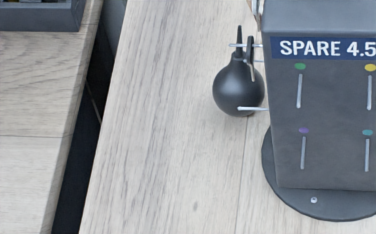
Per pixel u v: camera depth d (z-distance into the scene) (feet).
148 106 3.742
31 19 4.222
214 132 3.636
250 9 3.955
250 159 3.549
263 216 3.409
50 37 4.266
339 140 3.075
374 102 2.885
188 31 3.930
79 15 4.259
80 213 4.974
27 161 3.907
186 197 3.492
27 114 4.041
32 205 3.786
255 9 2.995
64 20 4.200
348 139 3.064
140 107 3.744
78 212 4.938
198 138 3.629
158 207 3.482
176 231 3.418
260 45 2.892
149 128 3.683
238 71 3.494
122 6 4.767
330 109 2.942
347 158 3.155
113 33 4.950
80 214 4.975
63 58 4.189
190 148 3.609
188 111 3.705
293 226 3.373
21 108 4.063
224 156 3.570
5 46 4.269
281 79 2.847
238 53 3.466
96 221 3.481
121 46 3.929
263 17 2.702
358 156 3.138
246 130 3.623
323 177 3.270
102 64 4.848
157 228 3.434
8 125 4.021
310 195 3.403
